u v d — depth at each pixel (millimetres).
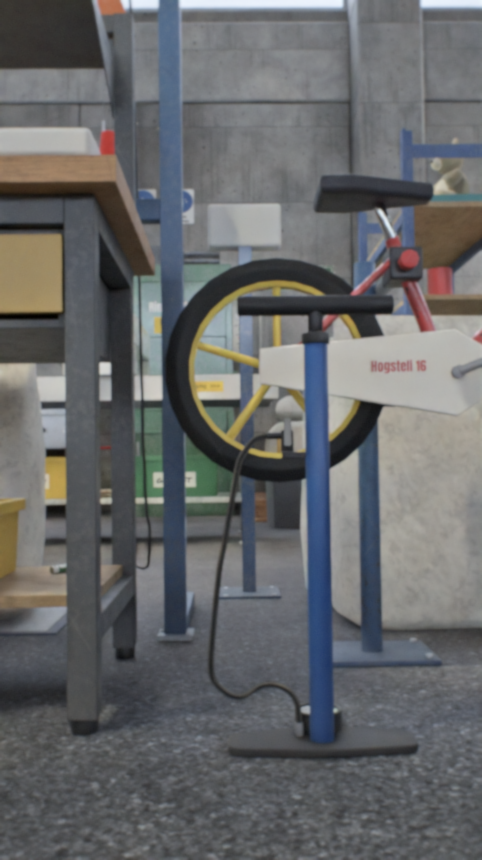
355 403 1497
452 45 6843
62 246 1259
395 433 1934
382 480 1918
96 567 1235
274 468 1483
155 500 4007
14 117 6790
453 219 2849
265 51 6813
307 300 1170
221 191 6798
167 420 1898
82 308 1247
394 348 1449
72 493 1237
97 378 1264
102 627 1282
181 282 1911
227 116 6822
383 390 1446
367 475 1697
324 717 1146
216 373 6092
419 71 6406
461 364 1451
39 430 2217
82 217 1253
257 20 6887
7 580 1500
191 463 4038
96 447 1247
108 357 1711
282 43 6818
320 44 6823
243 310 1170
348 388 1445
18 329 1285
